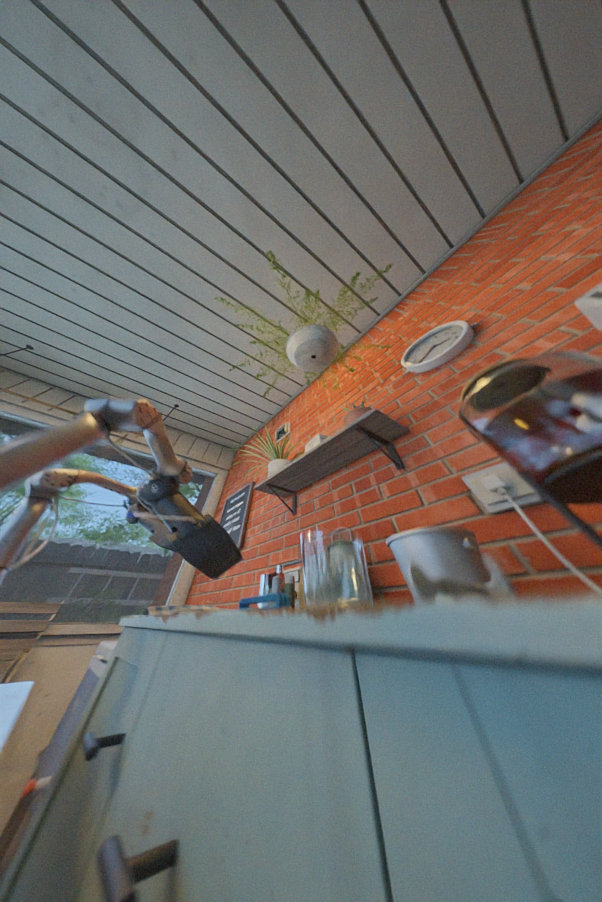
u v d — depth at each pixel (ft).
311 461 2.966
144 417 1.191
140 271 4.142
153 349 5.336
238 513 4.905
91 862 0.653
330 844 0.314
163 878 0.468
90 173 3.232
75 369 5.791
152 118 2.878
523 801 0.229
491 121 2.896
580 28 2.440
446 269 3.804
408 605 0.363
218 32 2.457
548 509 1.358
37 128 2.936
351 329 4.970
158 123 2.907
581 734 0.225
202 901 0.394
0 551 1.432
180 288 4.354
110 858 0.451
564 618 0.245
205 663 0.743
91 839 0.708
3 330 4.985
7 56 2.561
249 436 7.842
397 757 0.310
